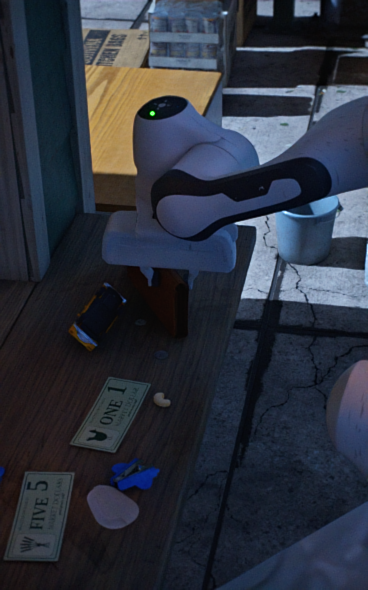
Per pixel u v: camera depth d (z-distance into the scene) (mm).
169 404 1577
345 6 5381
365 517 1426
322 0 5320
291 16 5411
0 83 1671
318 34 5361
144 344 1708
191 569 2544
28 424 1553
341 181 1344
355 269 3610
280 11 5407
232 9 4929
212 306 1792
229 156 1468
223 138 1486
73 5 1912
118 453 1498
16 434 1535
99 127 2698
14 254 1839
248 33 5415
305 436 2924
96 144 2618
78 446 1512
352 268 3616
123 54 5144
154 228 1542
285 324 3356
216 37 4446
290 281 3557
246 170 1380
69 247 1956
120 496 1426
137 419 1558
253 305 3447
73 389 1617
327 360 3201
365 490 2750
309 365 3183
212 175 1435
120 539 1366
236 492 2752
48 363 1671
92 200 2151
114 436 1525
